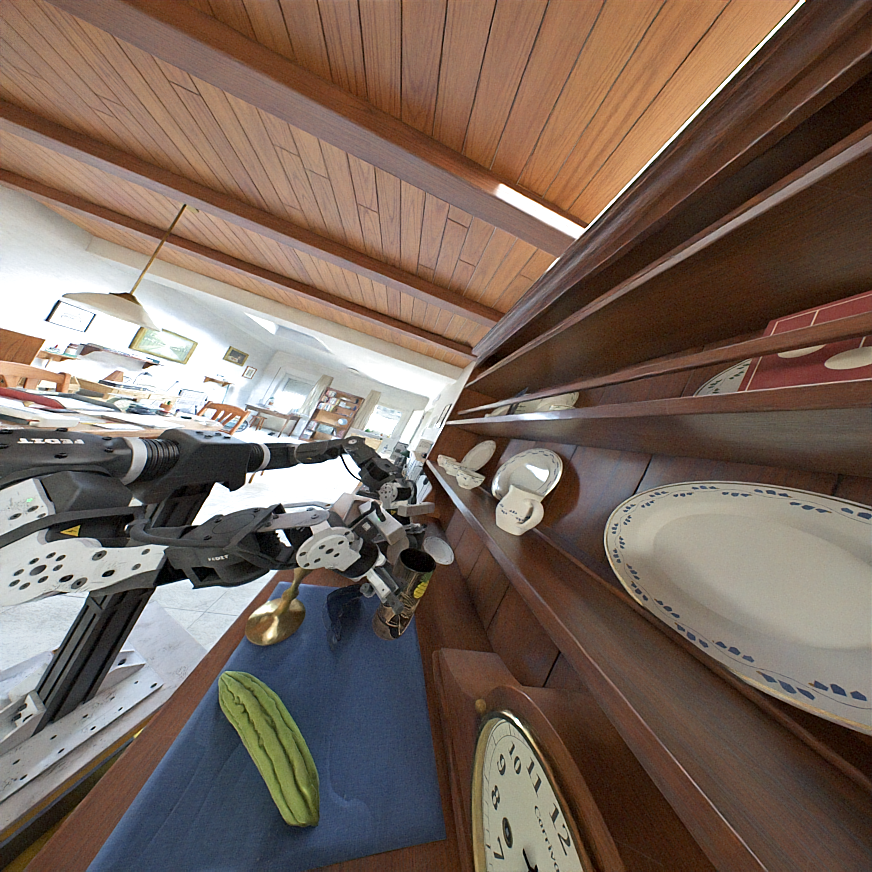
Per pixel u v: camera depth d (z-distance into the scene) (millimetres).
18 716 362
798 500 198
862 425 113
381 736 260
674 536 252
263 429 5301
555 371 576
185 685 255
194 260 2060
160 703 437
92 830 166
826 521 181
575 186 747
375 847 192
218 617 937
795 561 183
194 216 1454
